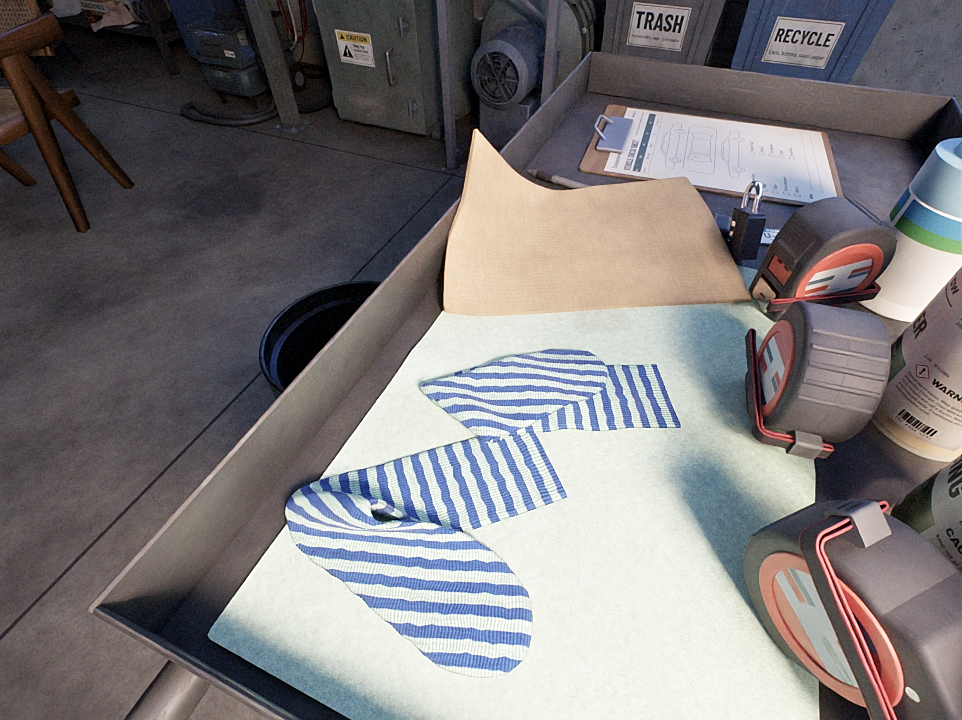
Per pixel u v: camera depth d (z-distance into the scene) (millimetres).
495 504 325
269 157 2634
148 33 3307
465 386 385
